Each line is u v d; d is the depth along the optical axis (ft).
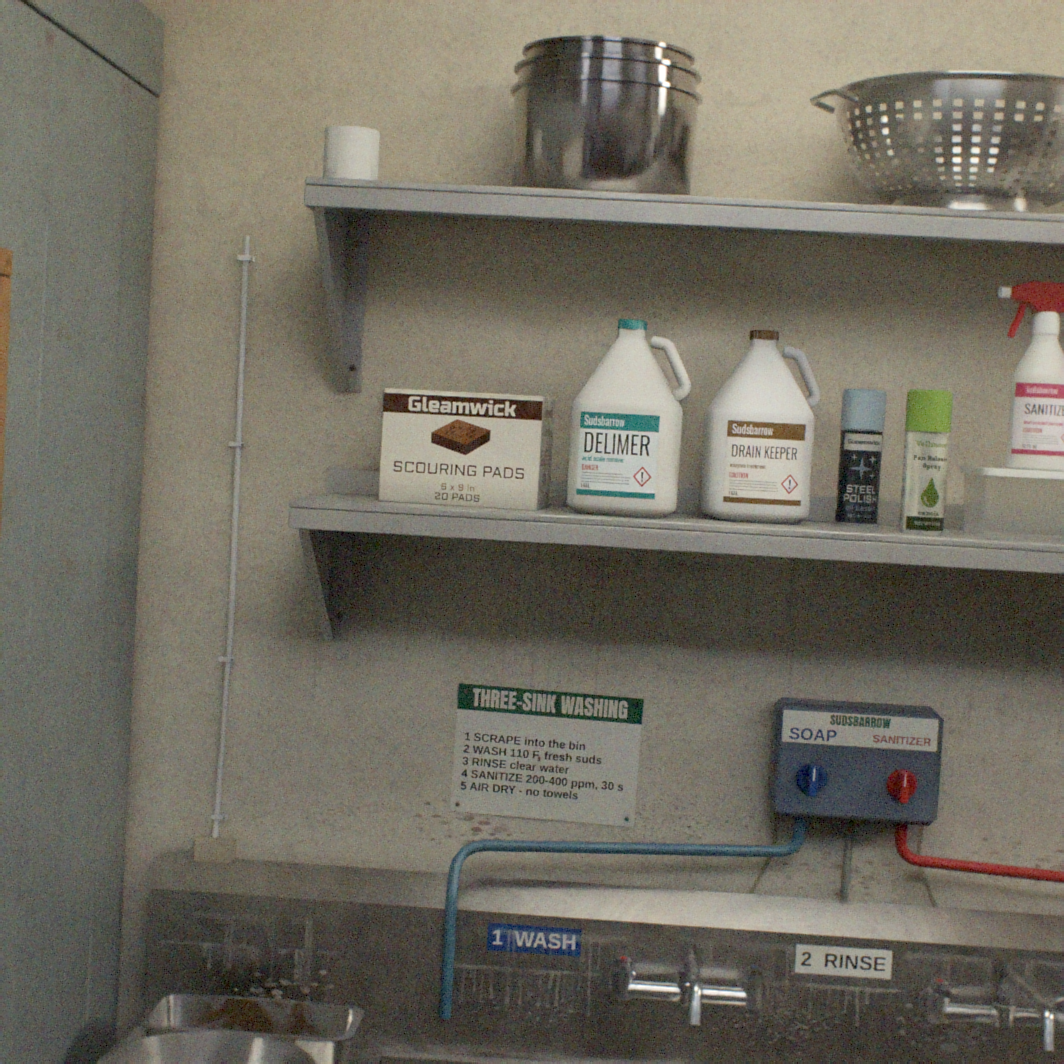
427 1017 9.816
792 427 9.092
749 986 9.517
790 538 8.745
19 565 8.003
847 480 9.347
